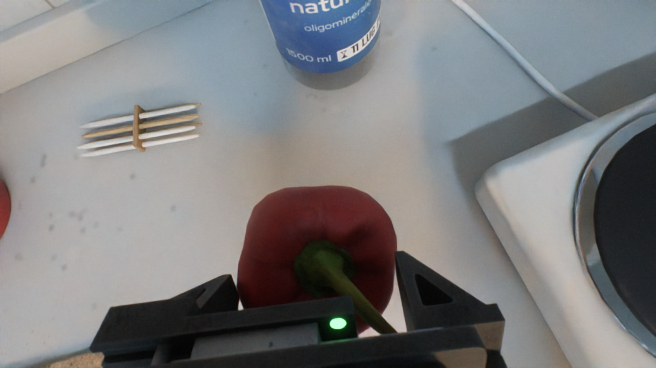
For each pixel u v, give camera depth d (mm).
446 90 336
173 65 378
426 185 313
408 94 339
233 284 190
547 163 245
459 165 315
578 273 224
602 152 238
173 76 374
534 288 249
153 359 128
